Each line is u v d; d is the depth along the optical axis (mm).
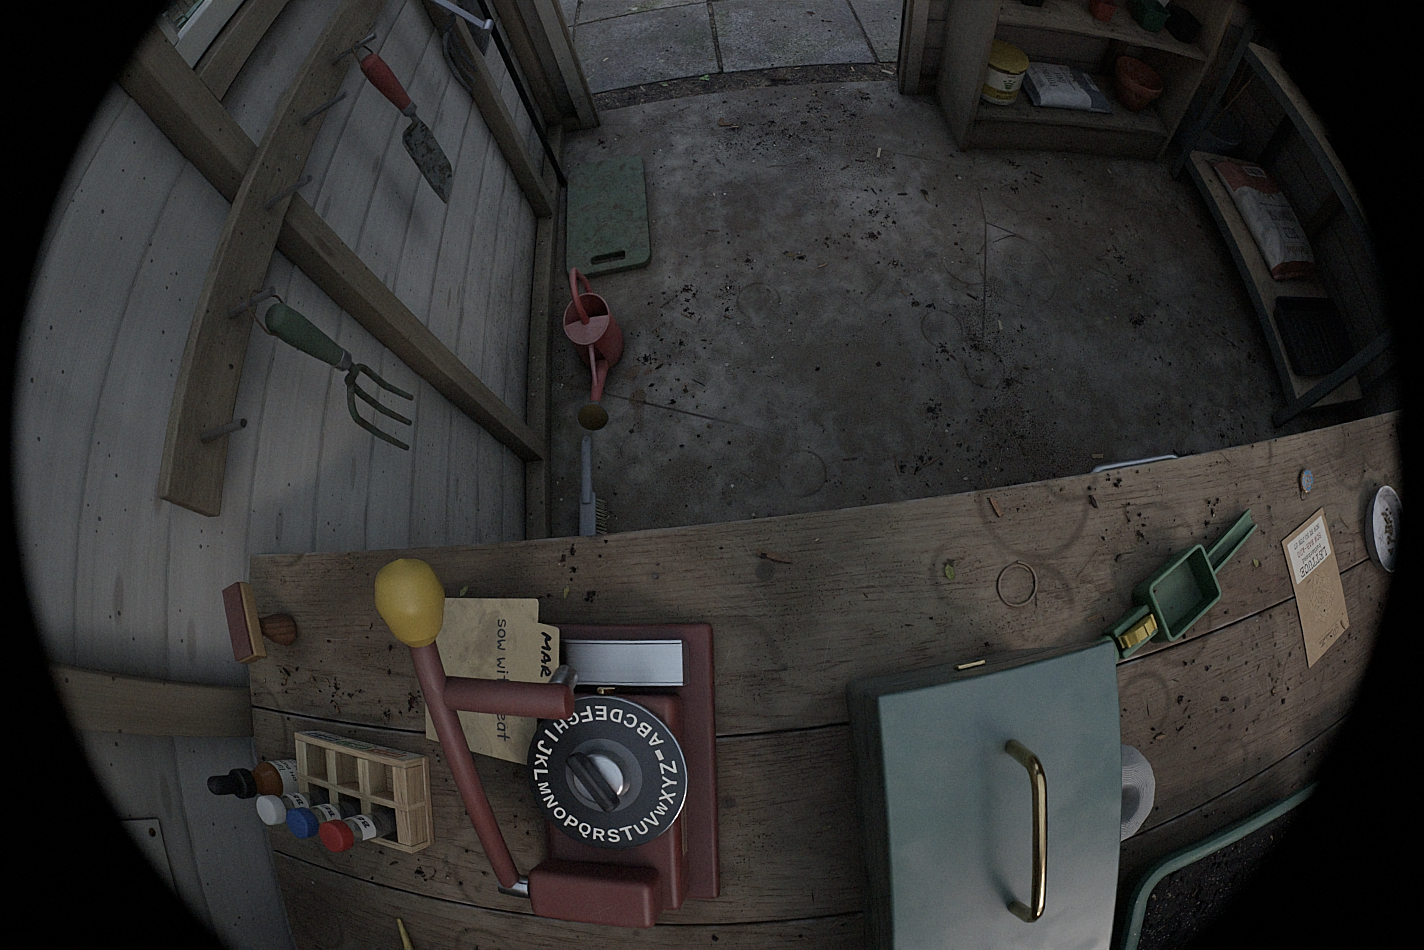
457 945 342
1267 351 1280
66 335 281
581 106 1672
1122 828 266
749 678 394
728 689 393
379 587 244
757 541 422
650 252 1553
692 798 356
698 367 1459
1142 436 1272
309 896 357
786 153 1639
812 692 386
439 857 369
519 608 385
